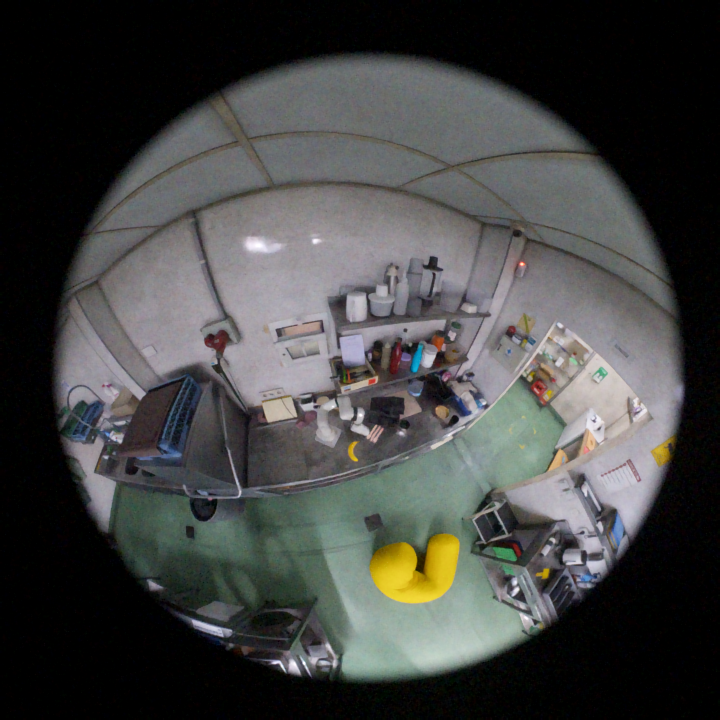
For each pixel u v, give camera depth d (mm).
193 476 474
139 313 349
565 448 1382
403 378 1134
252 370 1015
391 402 1488
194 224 296
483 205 447
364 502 1480
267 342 926
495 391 1307
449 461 1830
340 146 188
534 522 652
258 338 881
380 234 707
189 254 385
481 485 1513
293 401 1361
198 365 785
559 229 256
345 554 1004
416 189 486
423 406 1466
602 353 347
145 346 470
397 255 822
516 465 1611
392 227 691
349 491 1572
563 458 1265
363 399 1514
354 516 1350
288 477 937
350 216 597
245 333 821
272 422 1263
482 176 223
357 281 872
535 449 1723
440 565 726
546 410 2283
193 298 532
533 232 461
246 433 1131
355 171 348
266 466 968
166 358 614
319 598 558
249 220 439
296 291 789
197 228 330
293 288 771
